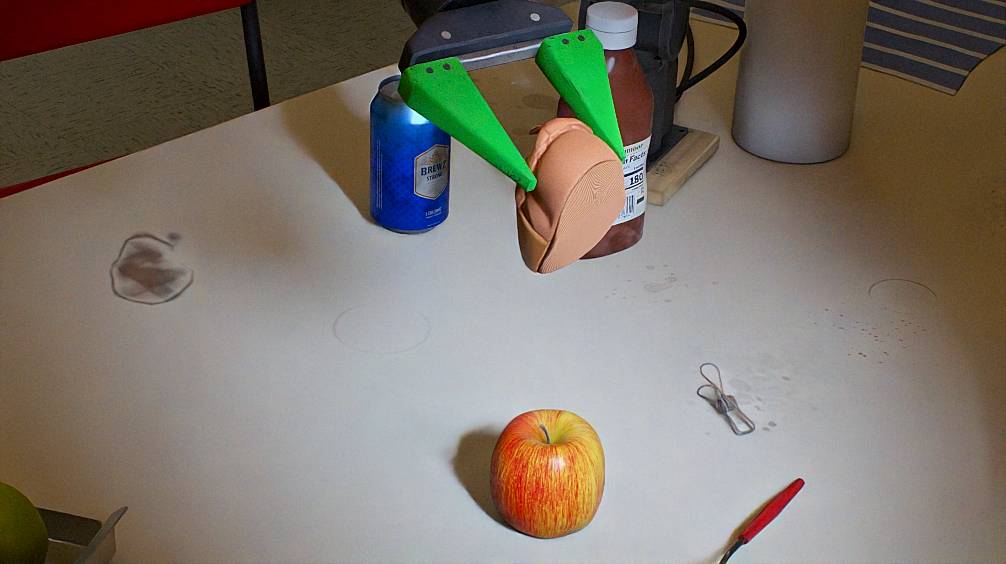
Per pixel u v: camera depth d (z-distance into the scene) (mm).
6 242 1544
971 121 1809
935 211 1648
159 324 1444
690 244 1582
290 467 1293
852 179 1695
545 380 1397
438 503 1264
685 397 1384
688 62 1884
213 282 1501
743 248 1579
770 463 1317
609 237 1547
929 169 1718
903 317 1492
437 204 1566
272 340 1431
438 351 1426
